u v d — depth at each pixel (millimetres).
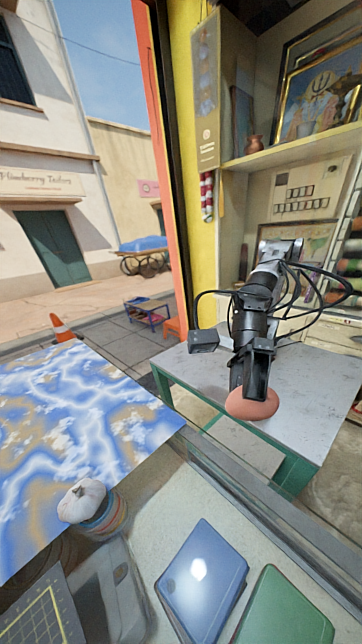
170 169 1055
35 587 234
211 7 686
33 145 3716
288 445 355
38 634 206
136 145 4875
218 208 1040
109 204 4965
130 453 367
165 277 5253
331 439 358
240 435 985
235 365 349
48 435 414
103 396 501
